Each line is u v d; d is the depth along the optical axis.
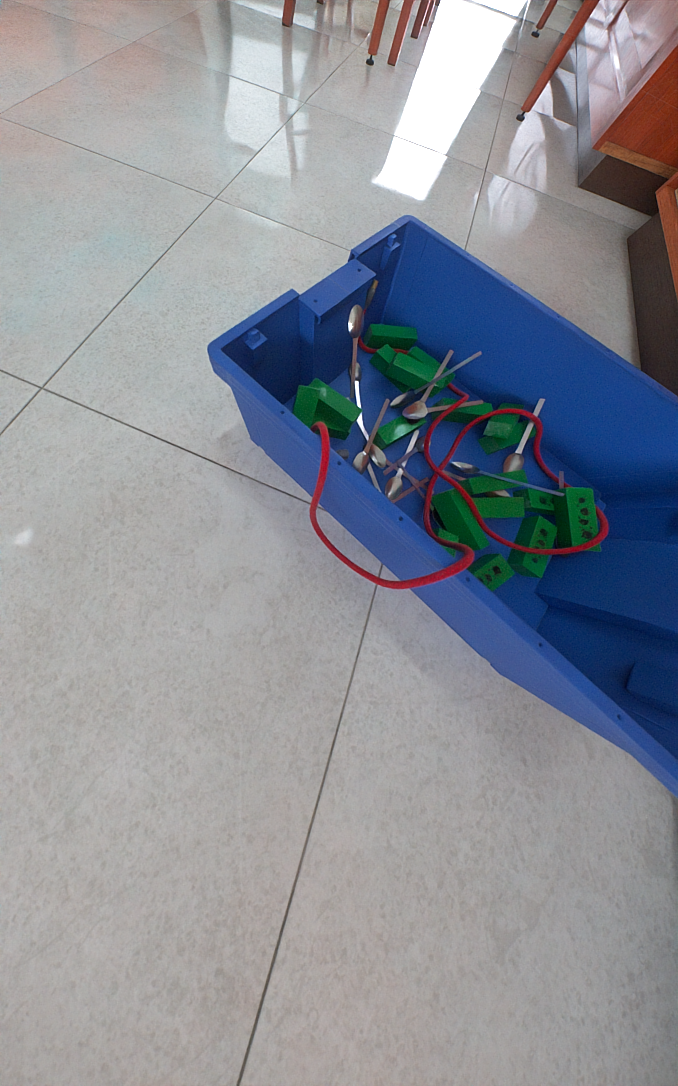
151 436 0.378
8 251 0.459
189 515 0.349
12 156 0.540
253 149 0.635
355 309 0.339
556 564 0.359
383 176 0.655
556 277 0.597
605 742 0.314
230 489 0.365
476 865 0.268
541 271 0.598
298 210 0.576
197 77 0.723
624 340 0.552
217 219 0.540
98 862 0.242
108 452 0.364
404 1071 0.221
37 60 0.671
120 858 0.245
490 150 0.764
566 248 0.639
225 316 0.460
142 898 0.238
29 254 0.461
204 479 0.366
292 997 0.228
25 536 0.321
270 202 0.575
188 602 0.317
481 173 0.712
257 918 0.241
